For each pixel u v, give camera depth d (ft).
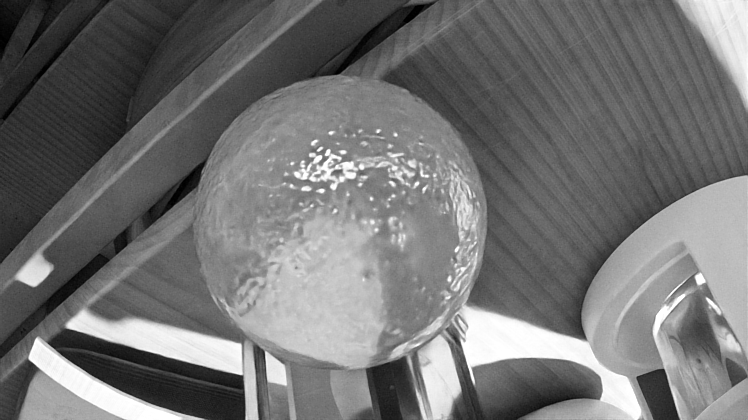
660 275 0.835
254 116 0.511
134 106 1.767
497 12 0.594
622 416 1.062
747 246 0.735
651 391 1.014
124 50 1.806
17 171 2.027
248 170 0.482
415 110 0.515
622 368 1.020
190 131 0.700
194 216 0.536
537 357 1.046
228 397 0.912
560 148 0.729
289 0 0.658
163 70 1.613
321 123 0.481
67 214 0.772
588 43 0.632
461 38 0.609
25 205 2.134
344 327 0.484
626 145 0.741
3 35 3.298
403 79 0.633
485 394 1.104
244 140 0.499
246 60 0.652
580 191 0.784
